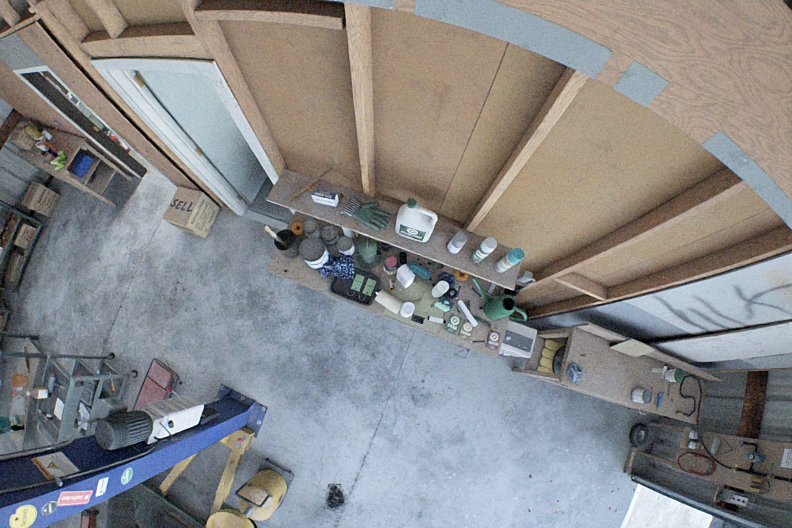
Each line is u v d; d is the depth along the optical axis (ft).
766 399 4.226
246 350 8.624
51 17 2.217
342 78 3.058
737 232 2.320
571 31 1.444
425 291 6.318
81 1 2.152
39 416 5.263
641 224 3.062
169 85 4.773
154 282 9.106
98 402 3.425
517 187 3.775
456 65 2.417
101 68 3.304
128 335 8.591
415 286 6.343
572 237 4.283
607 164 2.693
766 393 4.290
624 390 5.702
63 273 9.098
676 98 1.426
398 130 3.629
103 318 8.702
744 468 3.728
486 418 8.220
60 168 7.012
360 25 2.095
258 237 9.576
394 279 6.384
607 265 4.545
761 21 0.568
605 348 5.965
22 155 7.317
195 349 8.574
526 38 1.646
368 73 2.752
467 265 4.780
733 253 2.498
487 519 7.364
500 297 5.597
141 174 10.092
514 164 3.020
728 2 0.648
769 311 2.599
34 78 4.313
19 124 6.795
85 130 6.885
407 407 8.298
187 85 5.219
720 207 2.229
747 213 2.021
